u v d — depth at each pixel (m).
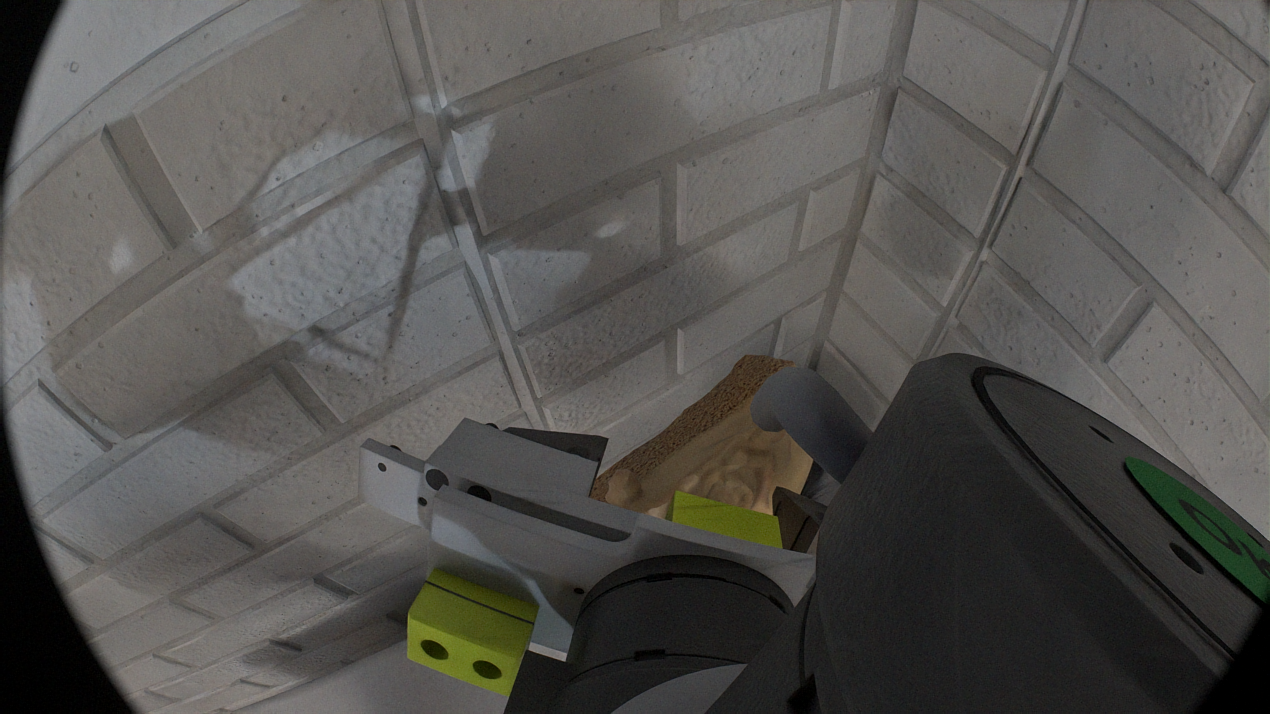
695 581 0.124
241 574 0.326
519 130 0.251
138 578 0.256
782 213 0.421
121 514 0.222
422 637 0.124
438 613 0.127
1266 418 0.206
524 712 0.095
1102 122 0.256
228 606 0.339
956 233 0.405
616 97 0.270
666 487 0.220
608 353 0.413
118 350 0.179
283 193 0.203
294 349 0.255
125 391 0.191
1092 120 0.261
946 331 0.454
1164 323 0.265
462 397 0.351
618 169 0.302
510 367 0.366
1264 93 0.156
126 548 0.242
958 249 0.404
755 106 0.328
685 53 0.274
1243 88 0.165
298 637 0.436
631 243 0.348
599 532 0.146
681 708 0.058
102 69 0.116
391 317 0.277
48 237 0.129
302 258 0.223
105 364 0.176
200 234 0.187
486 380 0.354
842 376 0.620
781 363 0.263
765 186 0.386
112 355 0.177
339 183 0.216
